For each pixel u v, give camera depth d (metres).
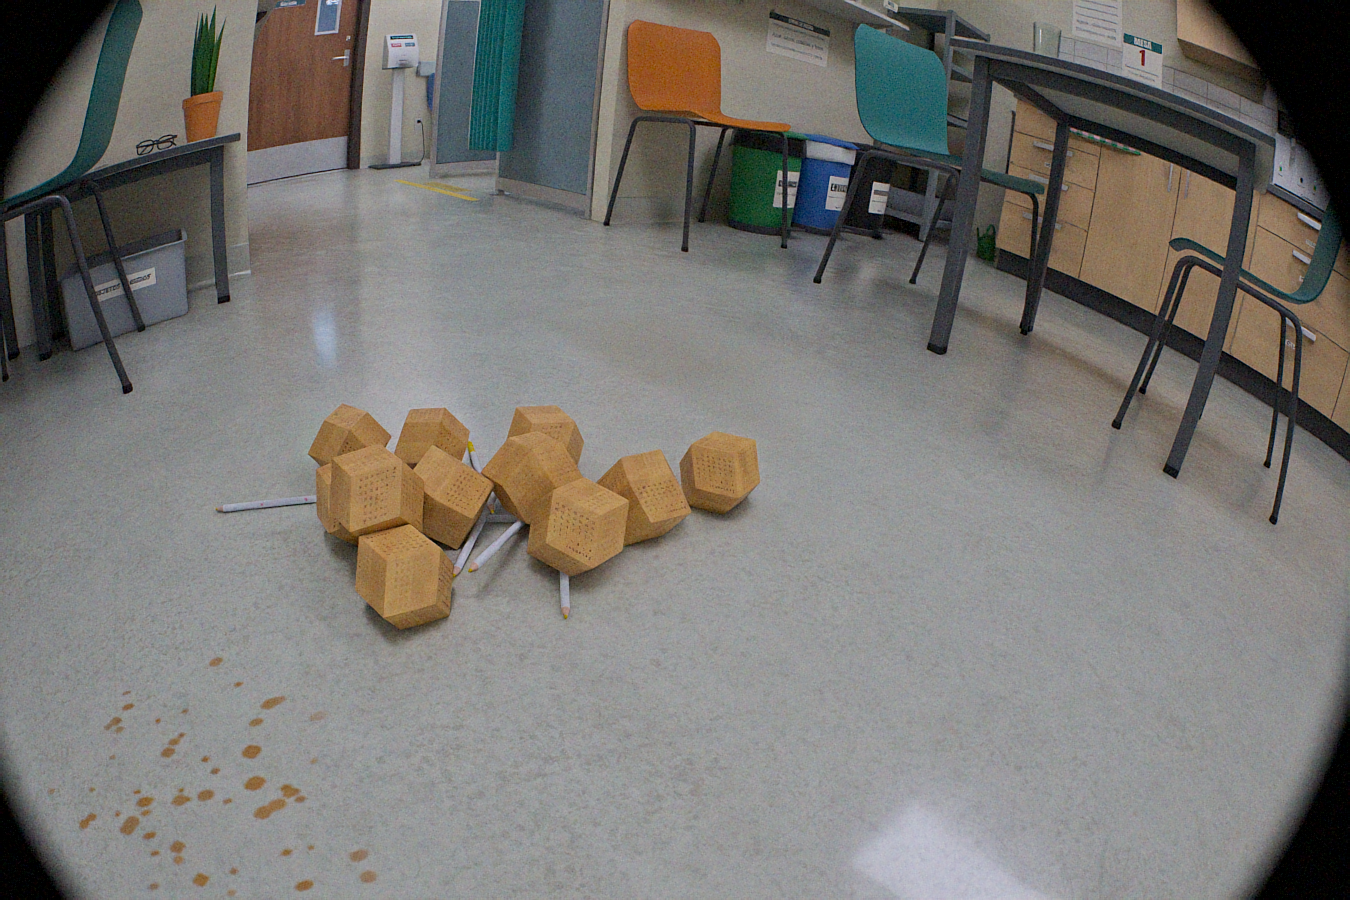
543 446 0.684
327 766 0.434
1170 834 0.388
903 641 0.622
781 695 0.556
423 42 4.407
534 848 0.408
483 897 0.367
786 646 0.609
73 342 1.113
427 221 2.327
